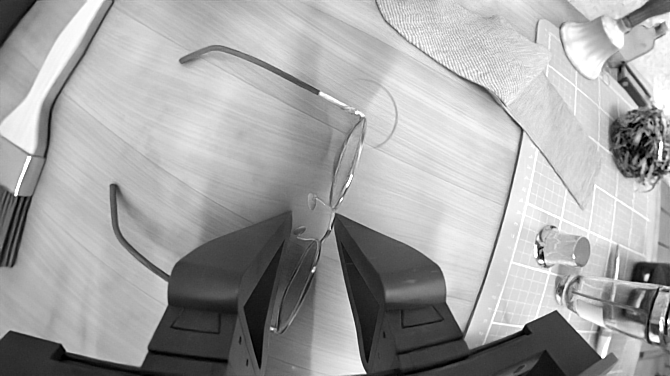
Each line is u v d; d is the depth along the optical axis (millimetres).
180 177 127
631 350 191
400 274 65
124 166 115
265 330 68
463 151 193
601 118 262
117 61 127
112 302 88
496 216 187
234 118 148
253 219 136
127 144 119
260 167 146
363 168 167
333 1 194
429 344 50
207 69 150
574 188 214
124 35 132
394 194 168
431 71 203
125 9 136
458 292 161
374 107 181
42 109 91
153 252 109
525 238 186
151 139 126
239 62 158
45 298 69
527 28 261
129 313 91
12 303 56
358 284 94
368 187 164
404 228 164
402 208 167
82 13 112
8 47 88
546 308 174
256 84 159
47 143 94
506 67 206
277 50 169
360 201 160
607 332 173
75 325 73
